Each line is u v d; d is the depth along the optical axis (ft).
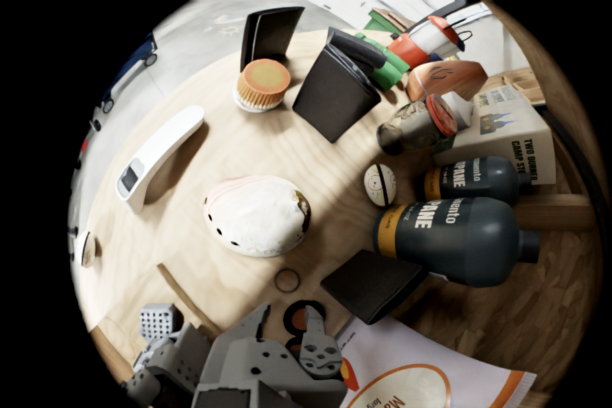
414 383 0.304
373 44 0.647
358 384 0.400
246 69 0.322
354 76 0.343
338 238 0.720
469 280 0.384
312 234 0.664
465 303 0.945
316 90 0.452
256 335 0.252
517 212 0.808
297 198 0.568
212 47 1.947
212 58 2.142
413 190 0.959
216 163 0.471
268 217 0.483
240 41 2.401
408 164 0.937
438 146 1.055
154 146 0.256
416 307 1.251
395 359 0.413
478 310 0.824
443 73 0.619
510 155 0.584
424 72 0.702
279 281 0.603
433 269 0.496
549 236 0.568
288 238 0.537
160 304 0.303
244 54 0.343
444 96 0.582
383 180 0.651
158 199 0.356
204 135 0.431
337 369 0.181
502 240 0.290
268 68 0.368
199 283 0.448
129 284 0.252
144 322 0.220
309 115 0.586
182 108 0.349
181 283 0.408
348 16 3.846
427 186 0.868
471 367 0.261
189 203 0.430
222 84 0.420
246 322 0.282
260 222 0.471
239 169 0.517
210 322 0.446
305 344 0.218
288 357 0.181
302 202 0.582
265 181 0.529
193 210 0.439
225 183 0.478
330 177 0.694
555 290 0.357
